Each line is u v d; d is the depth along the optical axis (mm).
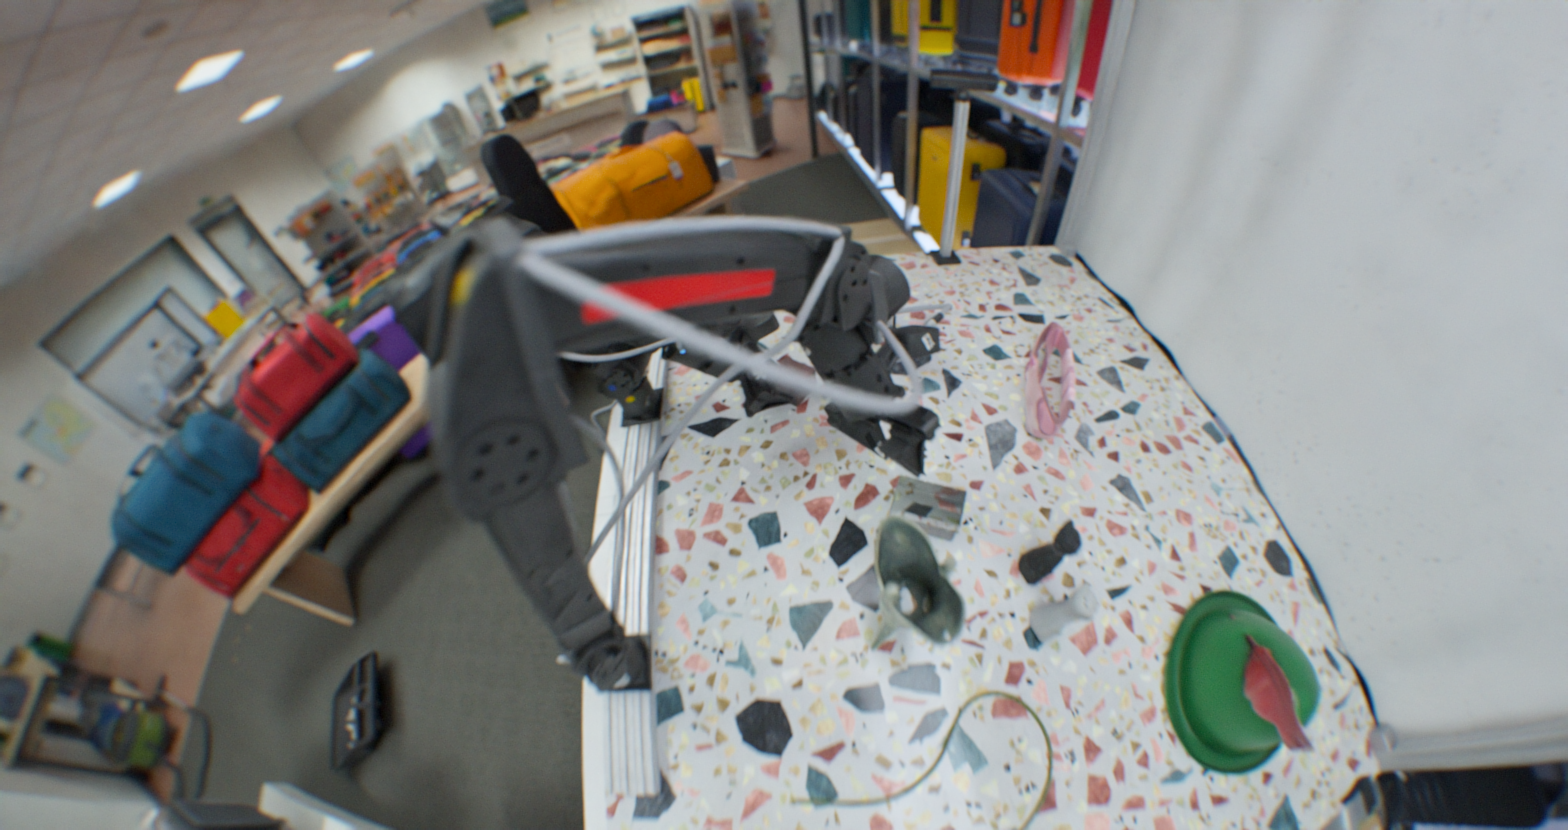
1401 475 243
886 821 323
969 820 312
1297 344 390
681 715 406
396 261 2344
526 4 4259
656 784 351
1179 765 294
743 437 635
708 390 292
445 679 1163
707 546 533
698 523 555
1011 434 594
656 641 461
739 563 516
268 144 3612
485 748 1020
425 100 4930
